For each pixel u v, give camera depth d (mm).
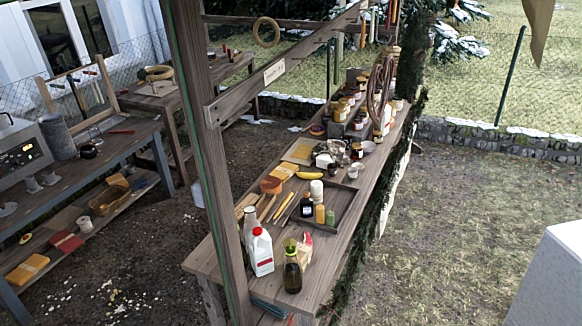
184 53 907
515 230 2795
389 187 2175
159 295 2448
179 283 2522
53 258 2493
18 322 2267
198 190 1169
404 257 2625
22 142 2282
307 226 1780
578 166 3432
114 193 3037
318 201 1893
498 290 2367
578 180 3254
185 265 1612
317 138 2479
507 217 2915
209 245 1705
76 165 2478
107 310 2370
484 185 3260
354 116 2530
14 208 2108
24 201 2174
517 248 2641
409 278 2474
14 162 2239
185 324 2264
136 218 3098
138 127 2900
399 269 2539
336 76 1780
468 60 5892
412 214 2991
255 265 1502
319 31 1563
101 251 2802
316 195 1869
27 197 2206
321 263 1588
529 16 459
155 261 2696
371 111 856
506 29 7130
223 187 1158
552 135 3488
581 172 3355
